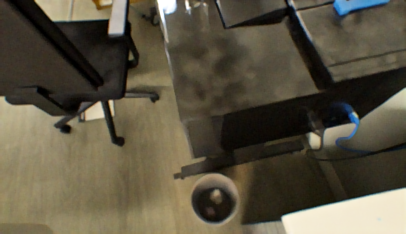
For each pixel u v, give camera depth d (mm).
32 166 1325
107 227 1182
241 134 544
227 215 1135
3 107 1487
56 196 1253
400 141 777
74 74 740
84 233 1175
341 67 419
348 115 601
